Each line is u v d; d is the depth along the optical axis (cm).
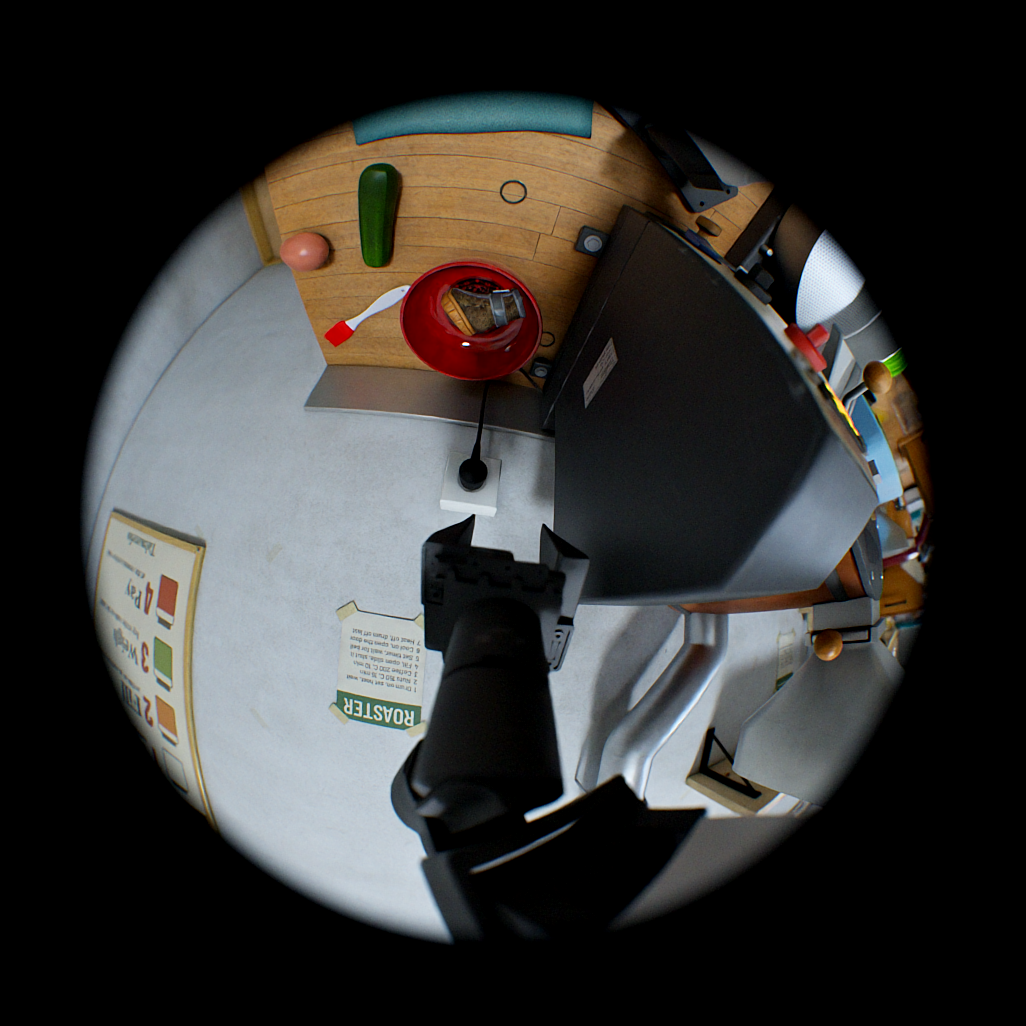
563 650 19.1
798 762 8.5
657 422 14.3
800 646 48.2
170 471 30.5
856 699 7.0
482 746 6.7
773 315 9.7
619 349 19.2
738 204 10.4
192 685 21.5
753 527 7.6
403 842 22.1
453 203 18.3
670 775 32.7
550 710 9.4
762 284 9.5
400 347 41.5
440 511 40.8
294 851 14.9
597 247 21.1
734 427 8.6
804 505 6.3
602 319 22.7
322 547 35.5
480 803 5.9
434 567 17.1
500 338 38.3
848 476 5.5
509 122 8.1
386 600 35.3
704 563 9.9
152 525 26.4
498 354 39.7
